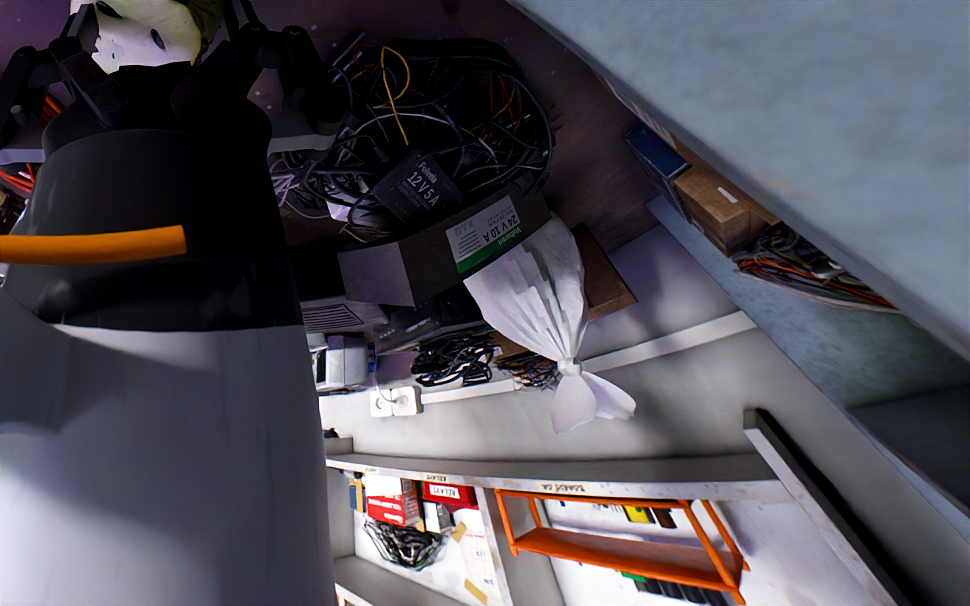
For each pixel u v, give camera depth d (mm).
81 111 112
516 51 164
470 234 136
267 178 74
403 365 455
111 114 101
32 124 116
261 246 52
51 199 61
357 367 409
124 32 192
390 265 151
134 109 110
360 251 191
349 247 285
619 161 145
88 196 57
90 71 123
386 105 184
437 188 161
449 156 194
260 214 59
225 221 54
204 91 104
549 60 154
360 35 192
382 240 197
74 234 50
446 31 180
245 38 139
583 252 165
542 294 121
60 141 100
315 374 509
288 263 54
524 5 62
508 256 179
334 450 332
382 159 182
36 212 60
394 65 202
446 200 160
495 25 164
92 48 181
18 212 1916
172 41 176
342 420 435
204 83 108
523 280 147
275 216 64
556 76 155
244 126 99
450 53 172
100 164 64
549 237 156
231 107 107
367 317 266
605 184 161
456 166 160
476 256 123
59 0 257
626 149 137
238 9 164
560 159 178
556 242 147
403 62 199
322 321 288
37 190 68
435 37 184
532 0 59
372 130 230
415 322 311
